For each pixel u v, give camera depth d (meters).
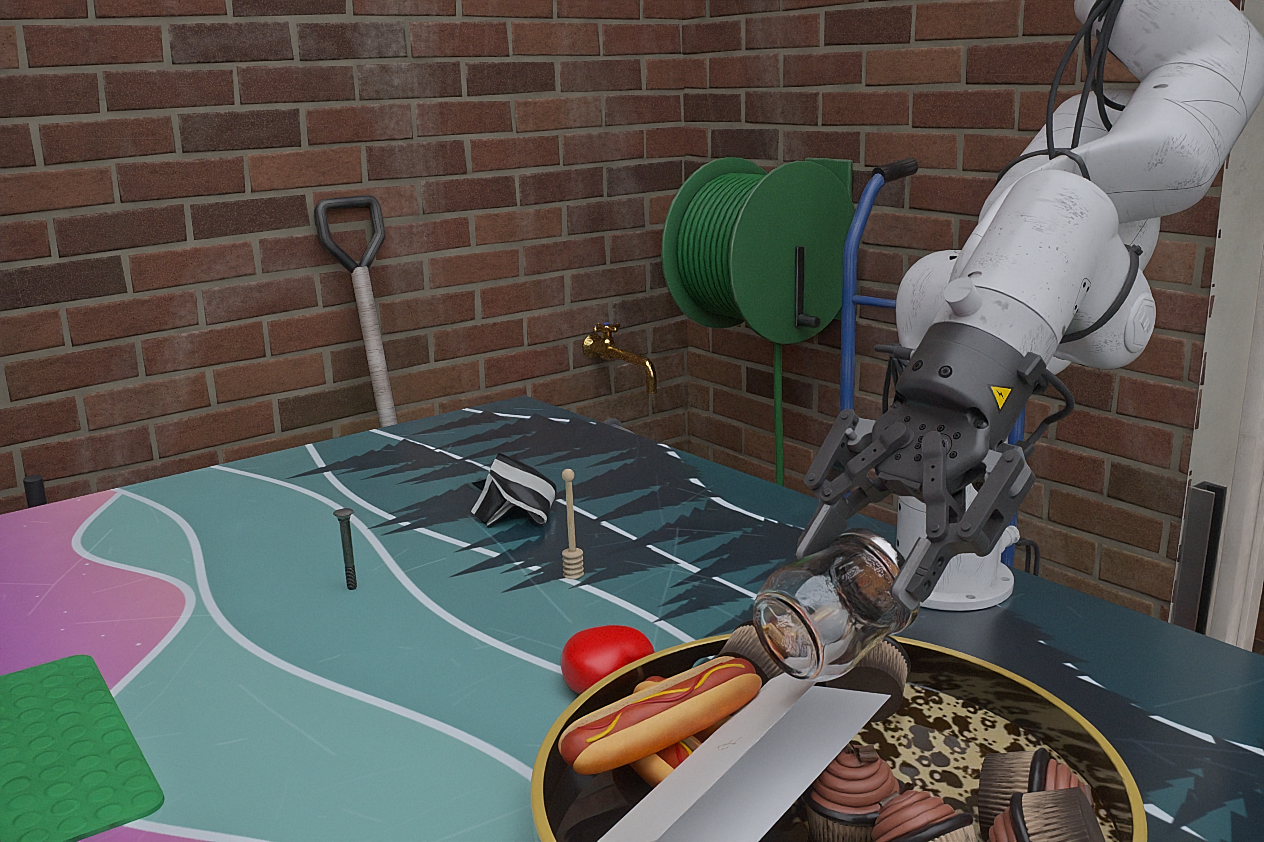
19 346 1.762
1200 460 1.730
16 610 1.033
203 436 1.983
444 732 0.822
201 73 1.845
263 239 1.974
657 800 0.655
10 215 1.715
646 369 2.314
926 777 0.739
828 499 0.684
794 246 2.025
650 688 0.748
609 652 0.852
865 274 2.166
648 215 2.499
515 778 0.764
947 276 0.925
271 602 1.040
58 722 0.835
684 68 2.462
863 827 0.648
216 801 0.744
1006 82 1.830
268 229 1.976
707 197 2.064
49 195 1.741
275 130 1.942
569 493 1.055
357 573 1.100
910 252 2.069
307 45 1.944
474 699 0.866
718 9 2.340
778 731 0.713
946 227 1.989
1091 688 0.852
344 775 0.771
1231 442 1.791
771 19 2.225
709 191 2.079
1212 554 1.751
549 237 2.349
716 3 2.341
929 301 0.934
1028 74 1.795
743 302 1.977
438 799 0.743
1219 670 0.869
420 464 1.416
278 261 2.000
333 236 2.054
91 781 0.760
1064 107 0.971
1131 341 0.724
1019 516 1.989
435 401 2.267
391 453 1.462
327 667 0.919
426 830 0.711
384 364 2.068
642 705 0.730
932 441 0.650
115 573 1.112
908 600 0.623
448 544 1.165
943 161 1.966
